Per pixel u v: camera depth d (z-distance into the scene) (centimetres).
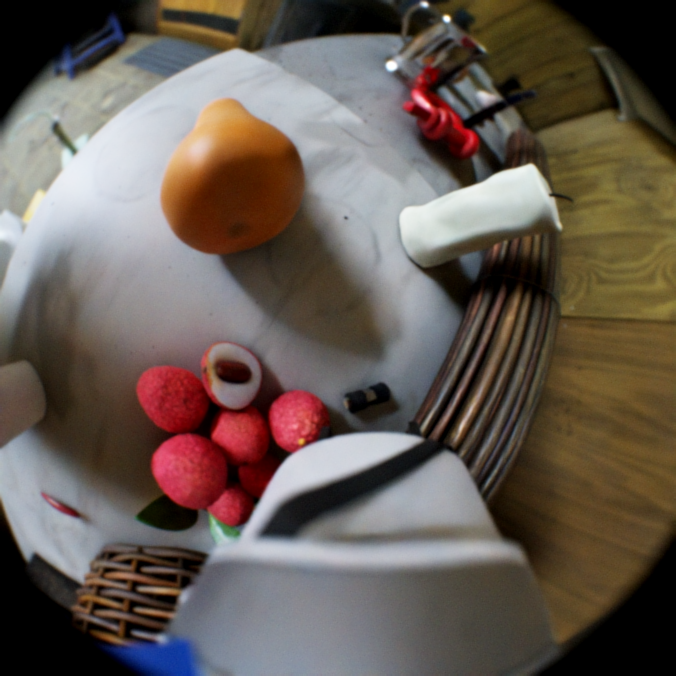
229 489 10.3
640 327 12.6
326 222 13.9
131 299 9.2
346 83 14.1
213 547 11.1
